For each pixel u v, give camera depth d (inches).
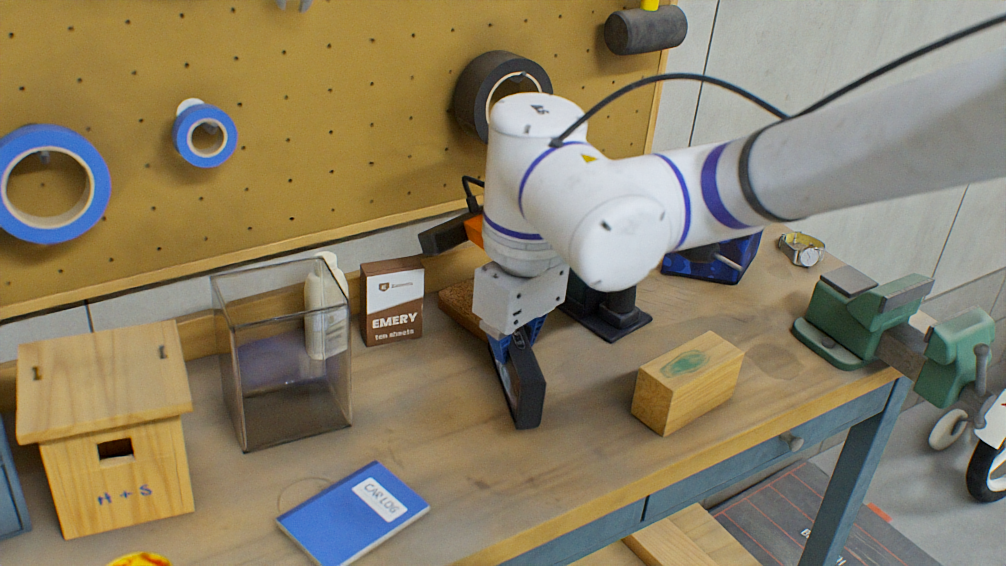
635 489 41.43
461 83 44.30
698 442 43.54
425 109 45.13
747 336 50.91
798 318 51.80
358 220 46.31
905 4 63.47
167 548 36.00
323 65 40.97
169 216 40.59
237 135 40.42
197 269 42.62
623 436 43.47
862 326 48.27
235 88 39.27
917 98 26.07
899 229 79.06
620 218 32.78
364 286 45.65
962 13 67.84
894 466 92.26
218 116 37.51
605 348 48.97
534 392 41.88
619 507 41.47
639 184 34.48
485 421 43.56
